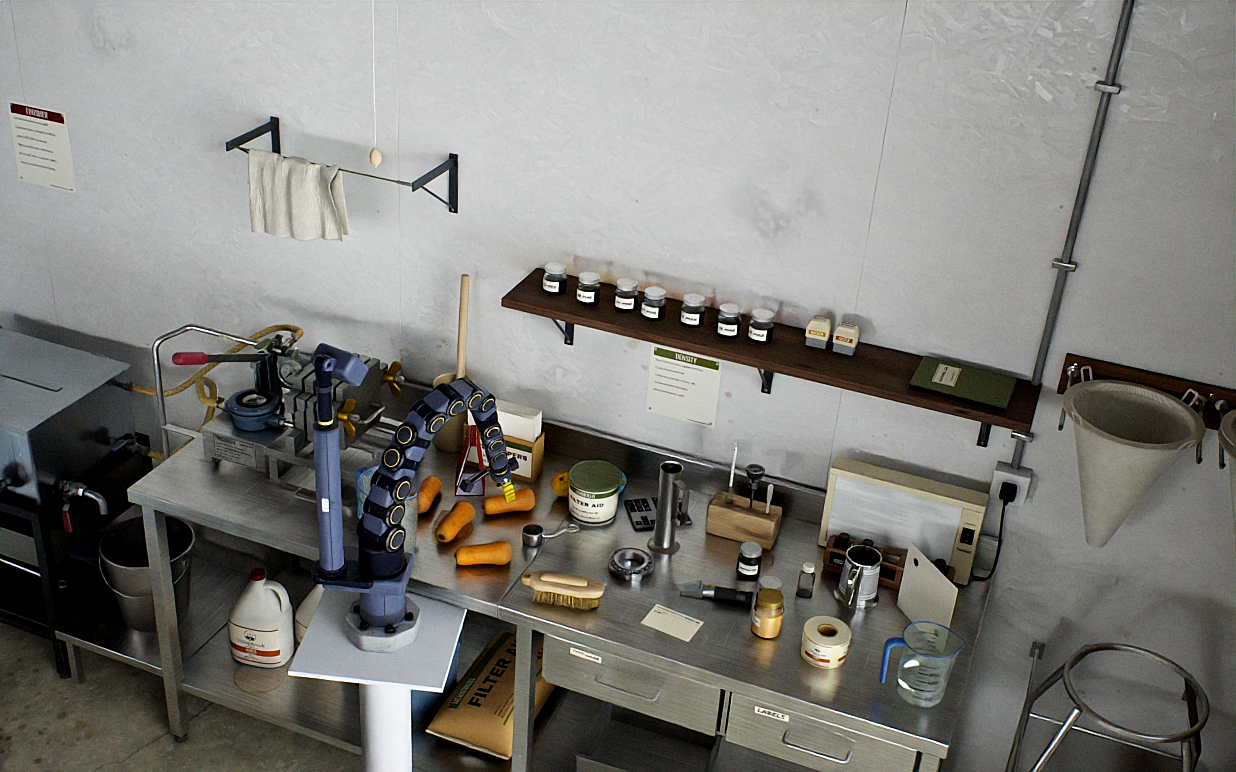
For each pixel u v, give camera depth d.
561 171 3.336
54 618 3.912
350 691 3.751
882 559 3.327
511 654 3.741
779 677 2.943
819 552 3.357
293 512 3.352
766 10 2.975
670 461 3.251
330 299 3.779
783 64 3.014
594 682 3.093
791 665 2.981
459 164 3.435
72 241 4.048
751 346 3.174
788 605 3.165
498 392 3.704
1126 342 3.001
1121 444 2.769
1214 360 2.947
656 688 3.031
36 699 3.940
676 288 3.360
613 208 3.328
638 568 3.211
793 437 3.422
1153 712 3.384
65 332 4.229
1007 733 3.575
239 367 4.019
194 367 4.088
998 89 2.866
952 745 3.658
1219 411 2.937
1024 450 3.204
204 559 4.251
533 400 3.672
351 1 3.346
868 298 3.183
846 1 2.903
